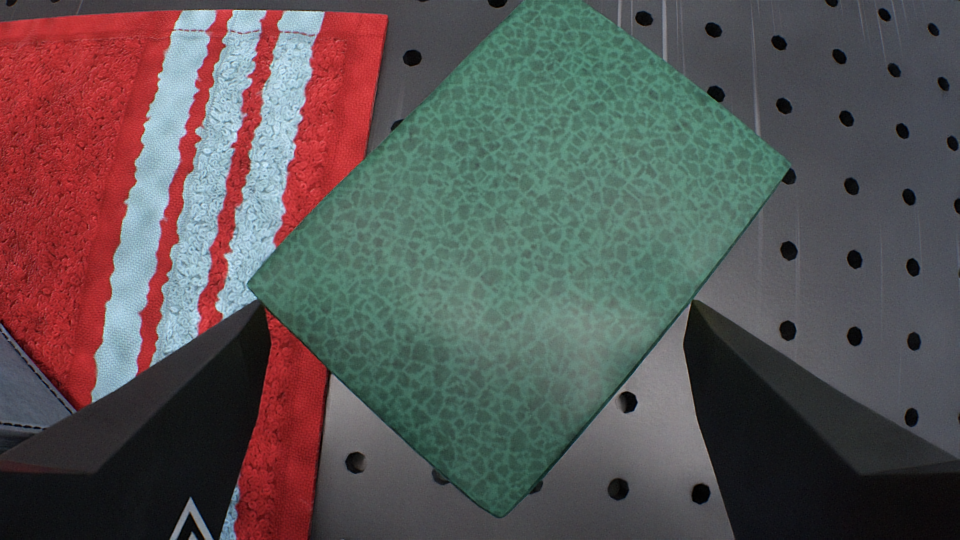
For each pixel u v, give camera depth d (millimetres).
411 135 118
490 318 111
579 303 111
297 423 192
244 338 113
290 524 185
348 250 114
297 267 114
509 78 120
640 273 112
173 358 101
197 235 203
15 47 219
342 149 209
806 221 209
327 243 114
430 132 118
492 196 115
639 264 112
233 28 219
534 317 111
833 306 204
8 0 229
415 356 110
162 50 217
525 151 117
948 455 73
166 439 88
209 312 198
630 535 189
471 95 120
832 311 203
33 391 164
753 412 98
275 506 186
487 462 106
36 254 202
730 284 205
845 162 214
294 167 208
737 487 104
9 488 56
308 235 115
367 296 112
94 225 204
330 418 196
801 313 203
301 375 195
